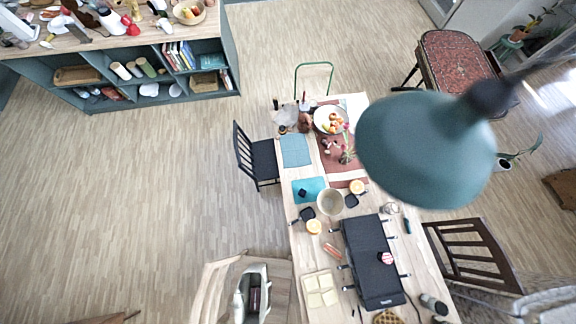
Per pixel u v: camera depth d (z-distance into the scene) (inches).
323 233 49.31
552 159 89.39
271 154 70.15
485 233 44.09
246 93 103.73
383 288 40.96
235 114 98.34
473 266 63.89
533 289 41.44
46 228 76.46
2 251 73.17
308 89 105.04
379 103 23.58
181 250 73.62
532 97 103.67
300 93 103.92
